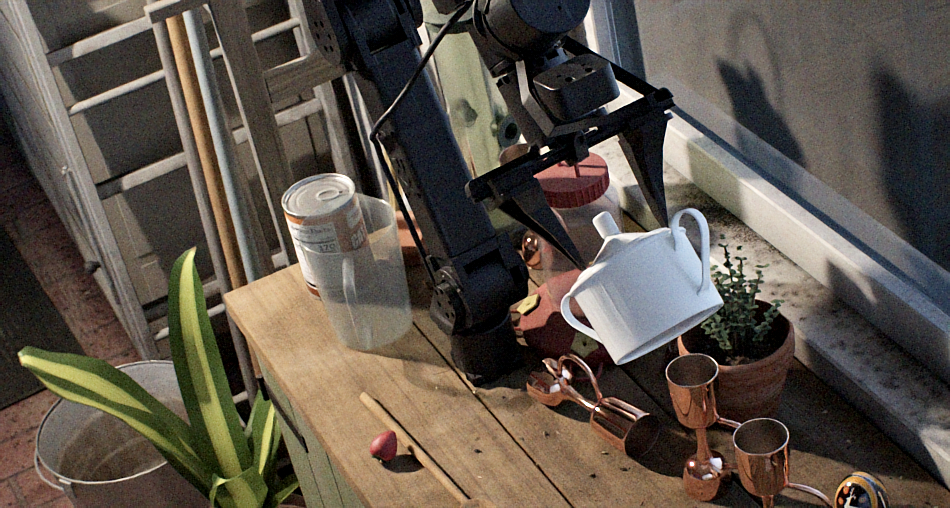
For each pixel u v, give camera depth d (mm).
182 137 2568
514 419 1599
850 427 1505
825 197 1634
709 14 1698
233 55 2255
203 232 2959
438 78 2347
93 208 2706
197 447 2363
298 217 1744
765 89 1656
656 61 1856
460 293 1566
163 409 2351
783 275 1647
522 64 1262
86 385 2285
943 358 1469
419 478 1558
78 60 2712
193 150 2578
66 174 2713
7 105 3539
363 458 1594
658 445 1534
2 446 3027
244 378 2820
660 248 1266
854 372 1517
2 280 3455
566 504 1496
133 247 2913
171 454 2335
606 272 1266
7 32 2836
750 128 1719
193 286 2297
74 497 2519
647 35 1849
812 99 1580
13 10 2560
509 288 1579
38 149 3234
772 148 1693
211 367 2345
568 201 1568
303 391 1690
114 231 2884
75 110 2637
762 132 1699
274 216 2399
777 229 1662
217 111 2338
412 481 1556
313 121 2951
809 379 1566
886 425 1488
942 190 1439
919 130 1434
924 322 1474
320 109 2830
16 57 2867
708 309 1293
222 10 2218
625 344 1268
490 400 1627
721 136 1787
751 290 1455
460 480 1546
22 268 3479
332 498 1804
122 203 2863
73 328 3280
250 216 2735
